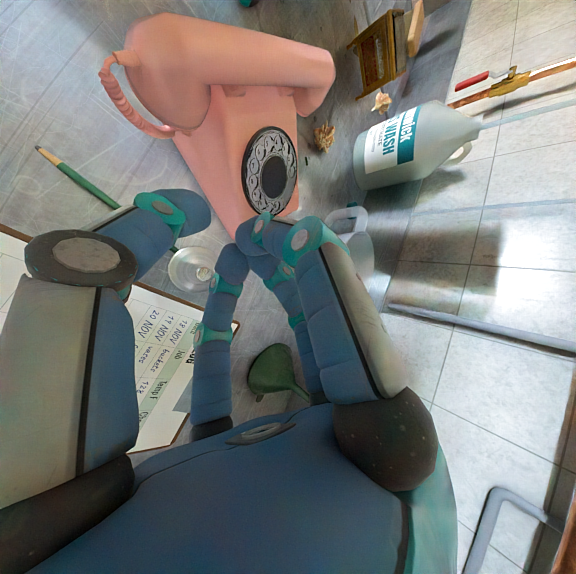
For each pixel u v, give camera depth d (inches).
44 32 4.11
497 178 13.37
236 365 12.11
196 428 2.28
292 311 3.34
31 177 4.68
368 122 18.14
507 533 7.84
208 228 8.82
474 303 11.87
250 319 12.16
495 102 15.33
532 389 9.04
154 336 7.92
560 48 13.08
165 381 8.68
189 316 8.91
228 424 2.45
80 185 5.44
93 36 4.77
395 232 17.08
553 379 8.69
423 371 12.39
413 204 16.88
